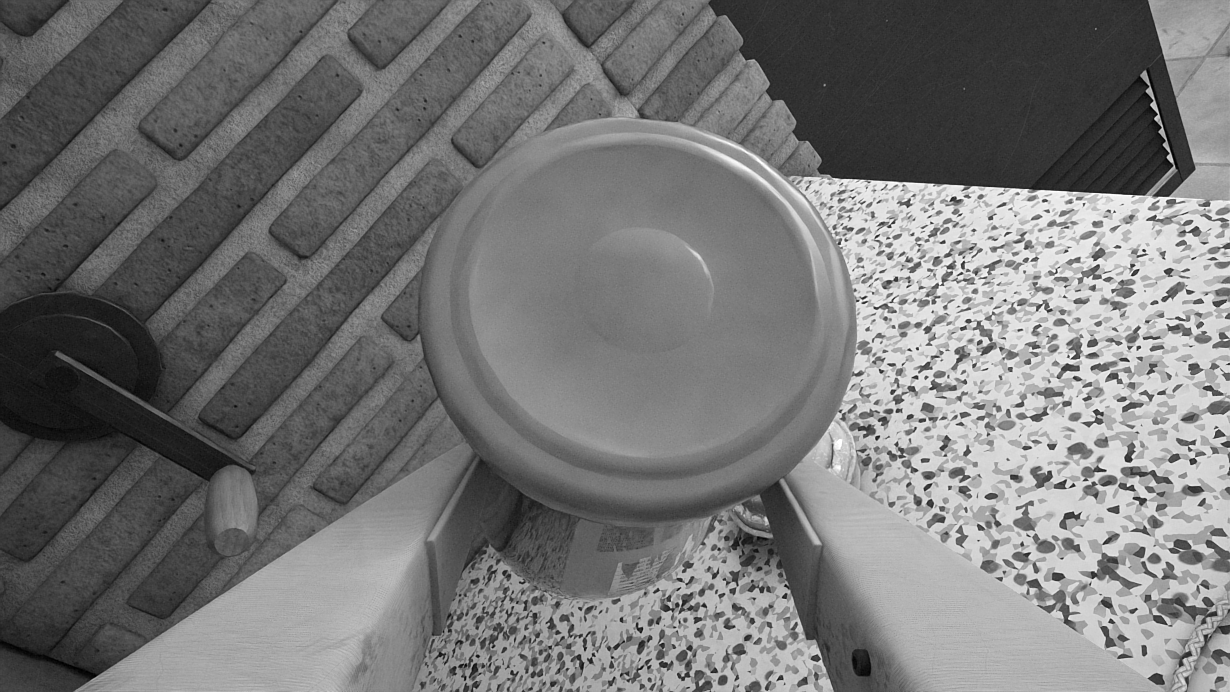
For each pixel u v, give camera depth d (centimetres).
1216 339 31.2
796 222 11.0
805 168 63.4
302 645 6.9
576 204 10.8
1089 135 95.3
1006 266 40.9
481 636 50.2
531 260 10.4
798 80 75.7
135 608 46.8
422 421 52.9
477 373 9.6
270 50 42.4
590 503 9.2
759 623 36.9
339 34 44.3
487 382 9.6
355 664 6.9
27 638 43.9
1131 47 90.9
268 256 45.5
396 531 9.4
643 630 41.4
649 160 11.2
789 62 74.5
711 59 56.4
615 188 11.0
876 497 37.0
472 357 9.7
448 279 10.2
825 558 9.0
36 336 39.3
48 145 38.7
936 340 40.8
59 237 40.0
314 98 44.2
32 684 42.9
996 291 40.3
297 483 49.7
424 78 46.8
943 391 38.4
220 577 48.9
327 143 45.5
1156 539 28.0
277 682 6.3
